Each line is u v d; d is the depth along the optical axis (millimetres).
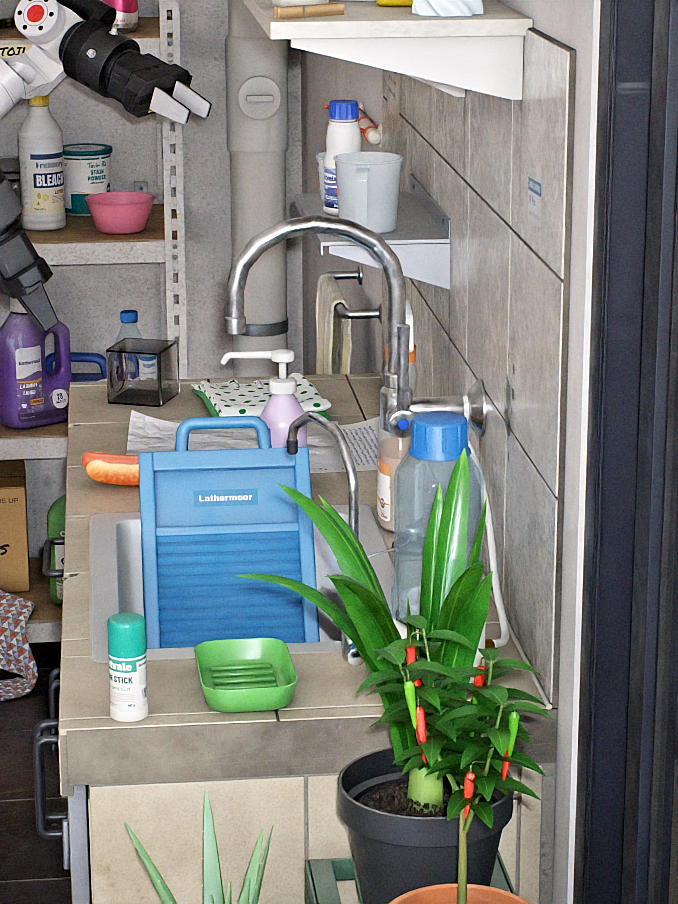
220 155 4494
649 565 1749
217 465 2608
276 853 2074
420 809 1858
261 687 2099
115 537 2535
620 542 1917
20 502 4403
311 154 4298
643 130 1817
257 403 2998
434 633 1664
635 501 1907
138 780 2038
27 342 4196
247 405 2987
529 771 2079
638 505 1773
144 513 2583
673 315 1687
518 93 2098
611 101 1799
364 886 1877
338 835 2076
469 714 1577
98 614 2296
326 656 2187
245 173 4366
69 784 2032
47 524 4360
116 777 2035
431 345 2742
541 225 2031
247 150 4345
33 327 4204
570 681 2007
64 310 4548
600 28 1825
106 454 2719
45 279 2585
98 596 2348
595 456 1896
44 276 2585
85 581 2396
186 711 2057
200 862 2068
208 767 2042
